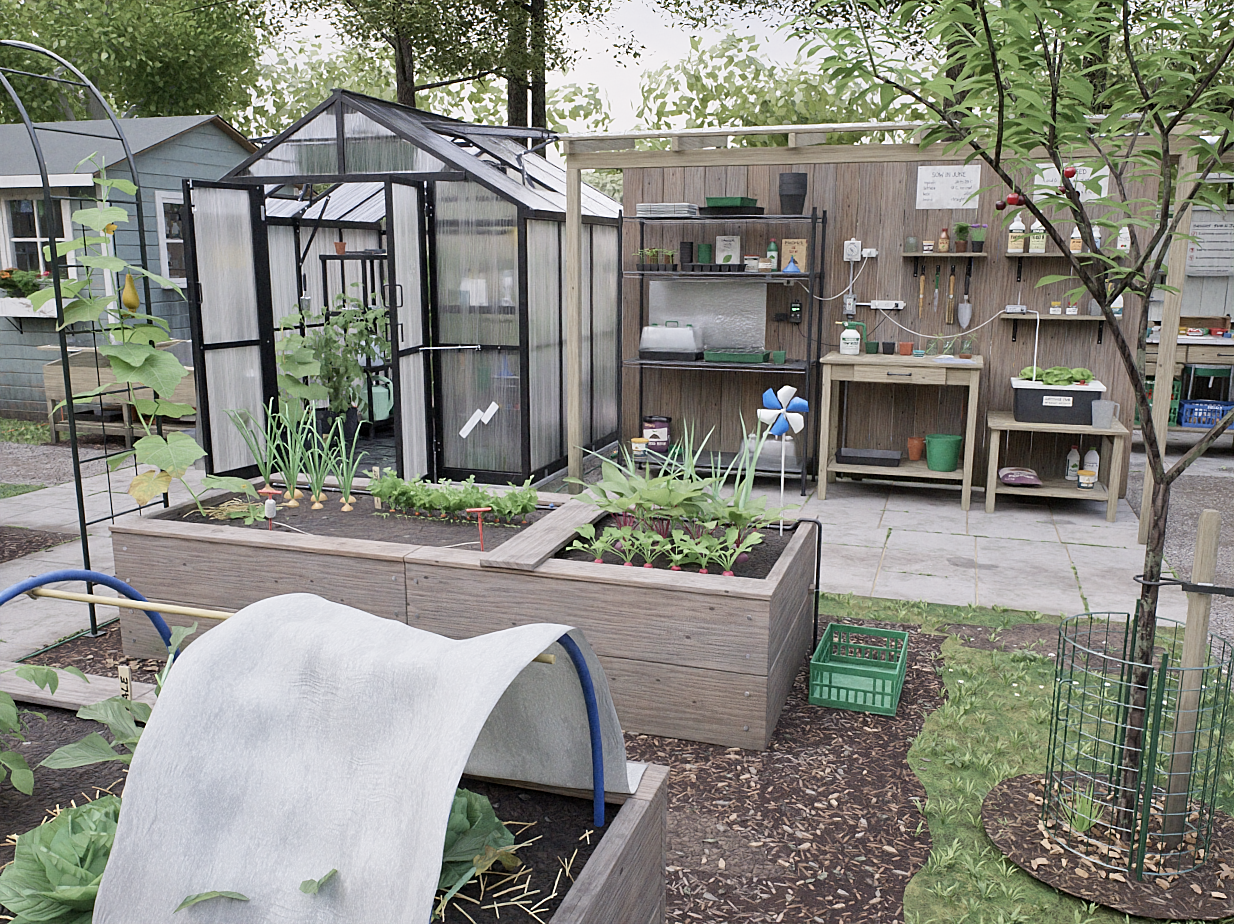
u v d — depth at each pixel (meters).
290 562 3.524
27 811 1.895
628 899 1.785
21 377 9.275
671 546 3.373
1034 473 6.134
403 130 6.340
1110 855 2.531
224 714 1.434
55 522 5.754
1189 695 2.495
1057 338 6.274
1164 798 2.796
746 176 6.660
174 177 9.380
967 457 6.019
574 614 3.224
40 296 3.865
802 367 6.285
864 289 6.569
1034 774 2.952
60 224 11.893
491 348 6.425
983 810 2.750
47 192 3.704
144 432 7.857
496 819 1.825
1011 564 5.023
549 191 7.149
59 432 8.656
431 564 3.344
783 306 6.748
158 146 9.169
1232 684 3.622
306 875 1.364
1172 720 3.342
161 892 1.335
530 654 1.408
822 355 6.732
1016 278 6.280
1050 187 2.145
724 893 2.425
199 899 1.321
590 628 3.216
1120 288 2.228
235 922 1.339
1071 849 2.543
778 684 3.280
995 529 5.664
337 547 3.471
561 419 7.011
